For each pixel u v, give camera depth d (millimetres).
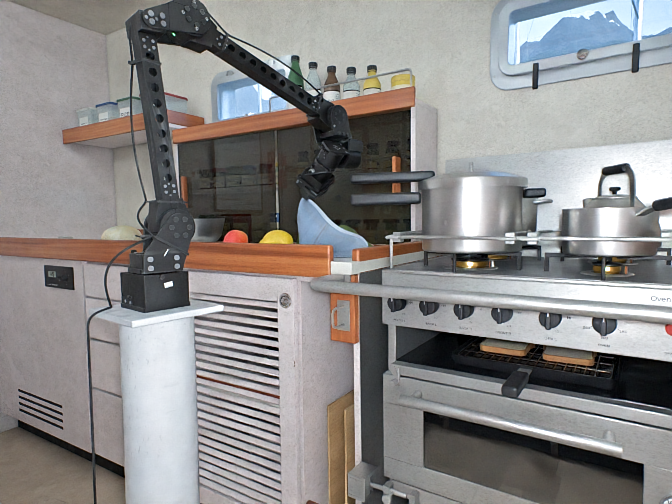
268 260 1204
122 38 2521
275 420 1265
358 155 1180
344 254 1225
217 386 1384
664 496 782
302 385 1223
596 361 1041
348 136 1148
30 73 2291
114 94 2599
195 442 884
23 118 2269
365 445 1151
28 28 2282
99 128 2225
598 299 814
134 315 791
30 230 2305
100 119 2306
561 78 1368
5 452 2038
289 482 1246
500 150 1481
